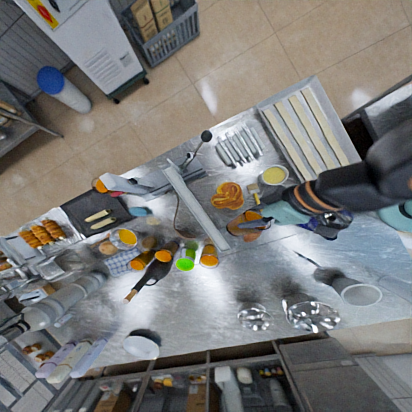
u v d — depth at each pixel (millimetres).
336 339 1321
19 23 902
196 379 1536
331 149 386
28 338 826
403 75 936
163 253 426
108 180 306
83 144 1354
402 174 74
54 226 525
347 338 1436
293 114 380
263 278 507
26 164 1492
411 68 923
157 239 502
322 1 910
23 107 1139
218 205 435
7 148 1250
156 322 628
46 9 638
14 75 1122
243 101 1094
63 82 1000
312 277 481
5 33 918
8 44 965
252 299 533
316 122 377
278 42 986
